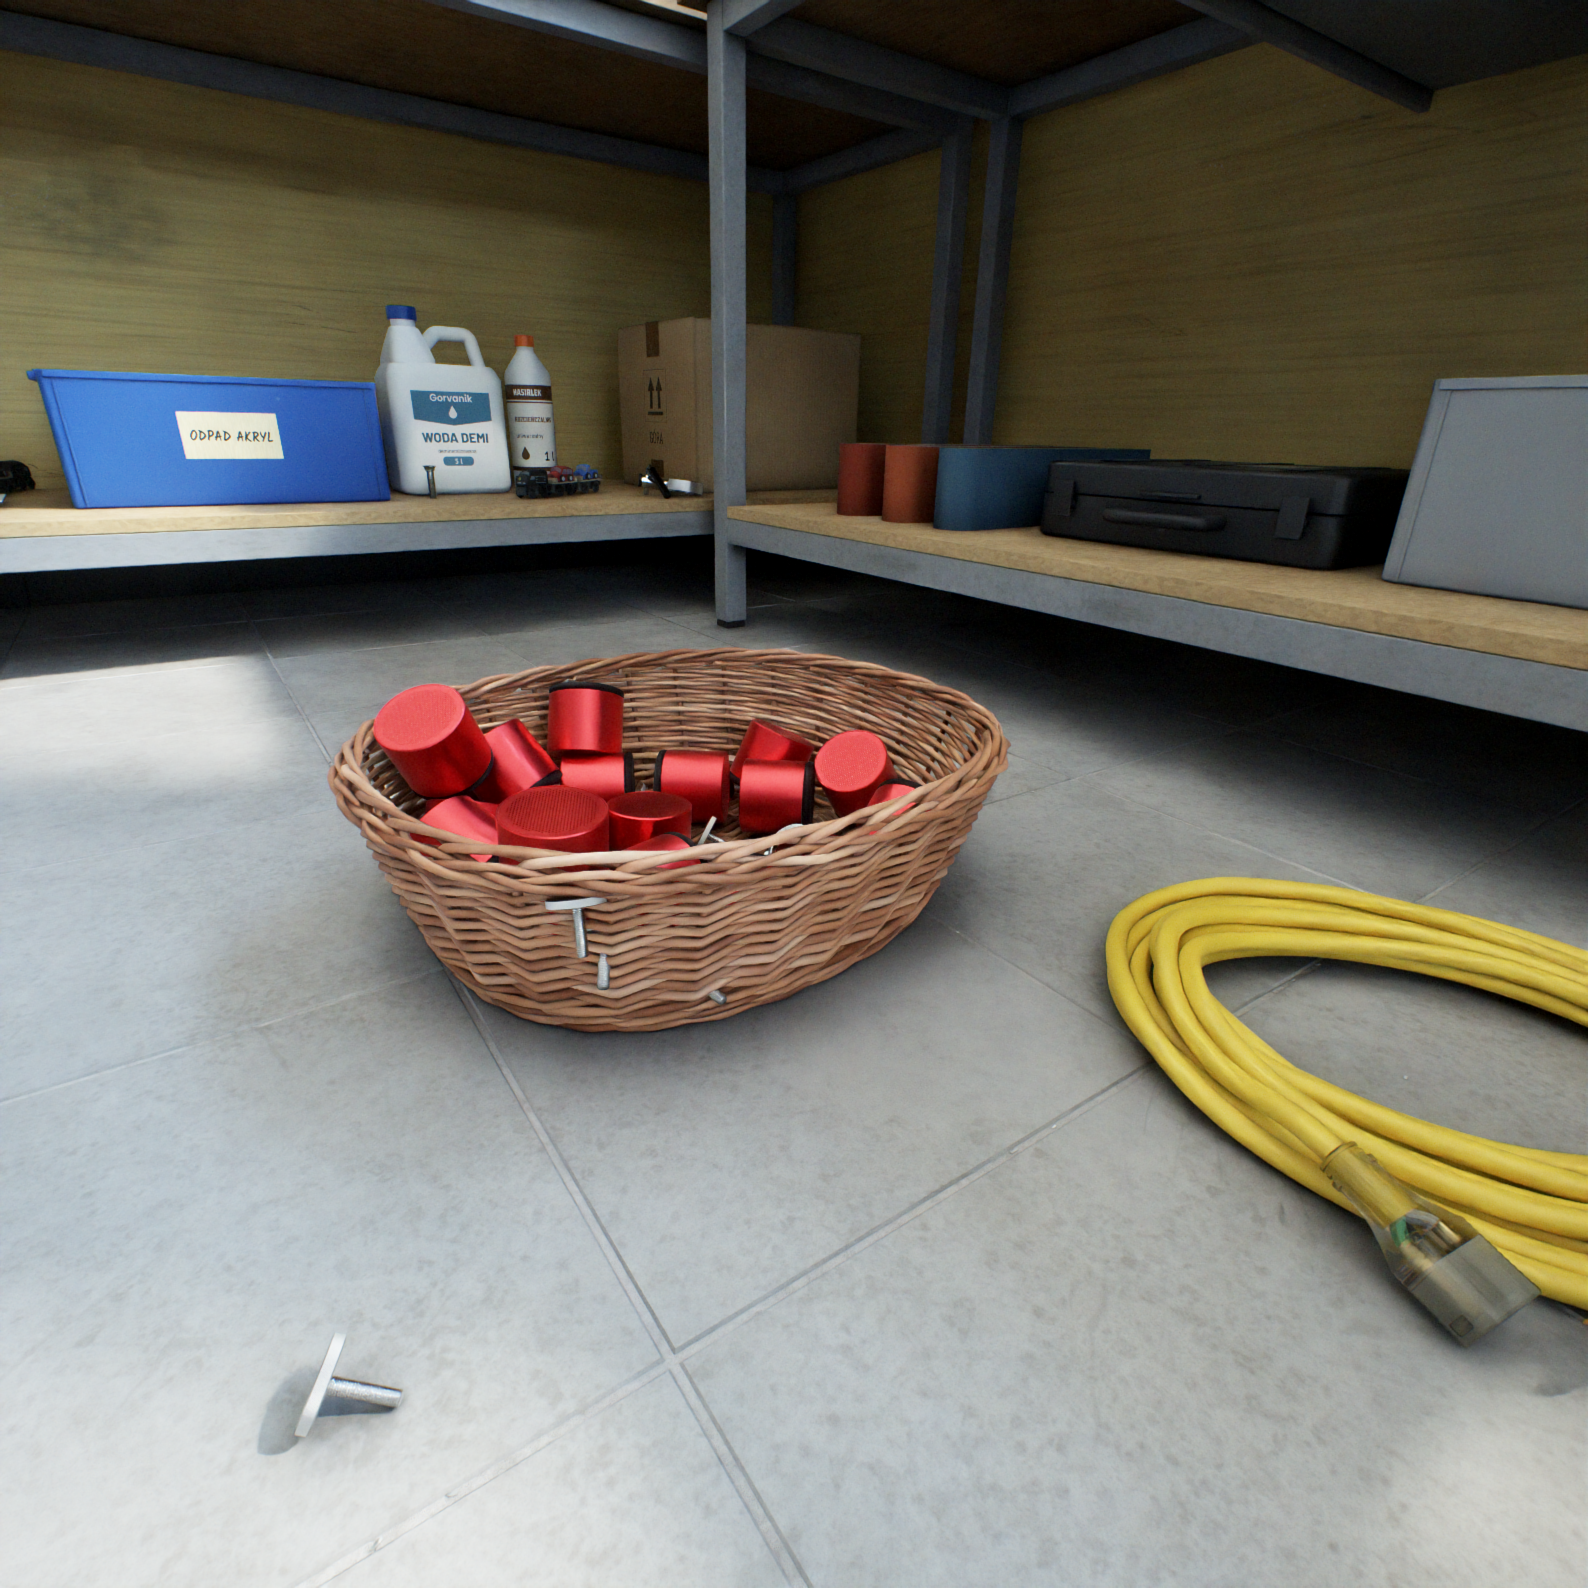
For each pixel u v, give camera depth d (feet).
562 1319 1.118
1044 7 3.882
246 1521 0.907
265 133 4.999
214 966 1.816
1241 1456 0.984
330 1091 1.487
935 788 1.657
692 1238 1.232
